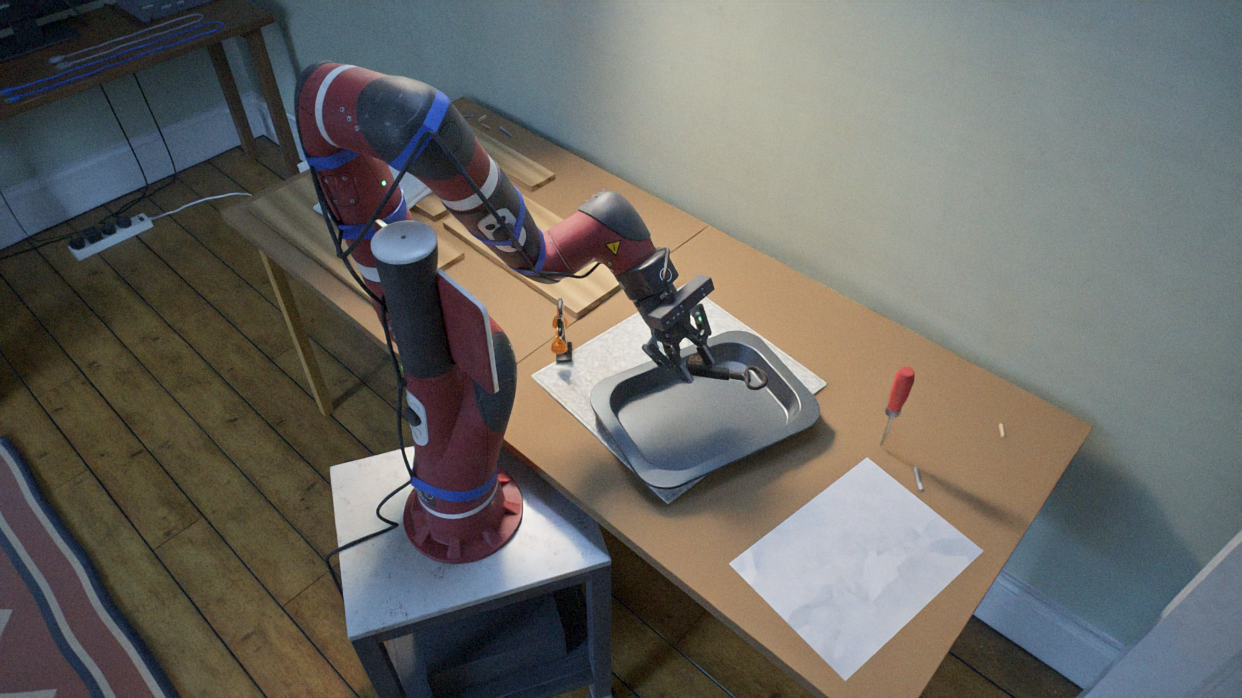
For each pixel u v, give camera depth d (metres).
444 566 1.382
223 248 3.028
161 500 2.246
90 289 2.863
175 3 2.768
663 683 1.901
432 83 2.478
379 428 2.431
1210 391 1.348
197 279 2.903
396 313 1.075
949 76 1.374
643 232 1.335
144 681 1.885
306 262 1.818
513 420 1.501
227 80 3.200
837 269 1.767
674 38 1.740
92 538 2.160
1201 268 1.258
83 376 2.570
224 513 2.218
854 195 1.635
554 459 1.440
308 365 2.307
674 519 1.354
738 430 1.481
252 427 2.430
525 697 1.672
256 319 2.760
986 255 1.503
